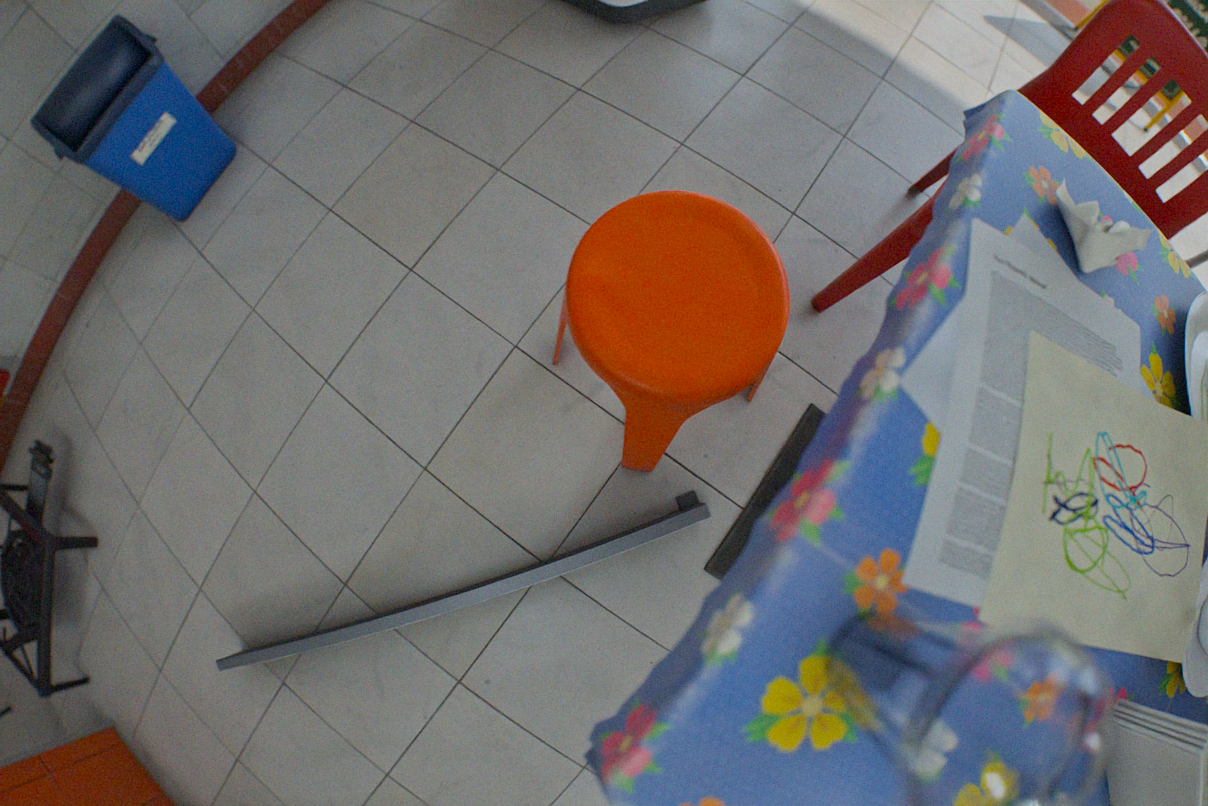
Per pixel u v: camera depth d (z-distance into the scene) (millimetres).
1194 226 1201
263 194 1166
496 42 1256
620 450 1040
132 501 1002
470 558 996
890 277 1117
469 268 1115
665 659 317
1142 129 1285
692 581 989
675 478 1029
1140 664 255
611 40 1253
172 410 1050
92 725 858
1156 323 312
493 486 1025
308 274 1116
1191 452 273
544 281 1108
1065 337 306
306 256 1126
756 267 637
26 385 1024
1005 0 1385
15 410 1005
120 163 840
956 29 1317
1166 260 326
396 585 983
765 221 1140
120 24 657
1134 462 286
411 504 1016
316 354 1077
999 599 271
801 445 1033
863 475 289
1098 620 263
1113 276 319
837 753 255
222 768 871
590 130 1188
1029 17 1373
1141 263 323
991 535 280
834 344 1084
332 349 1079
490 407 1055
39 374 1065
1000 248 319
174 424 1043
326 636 854
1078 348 304
